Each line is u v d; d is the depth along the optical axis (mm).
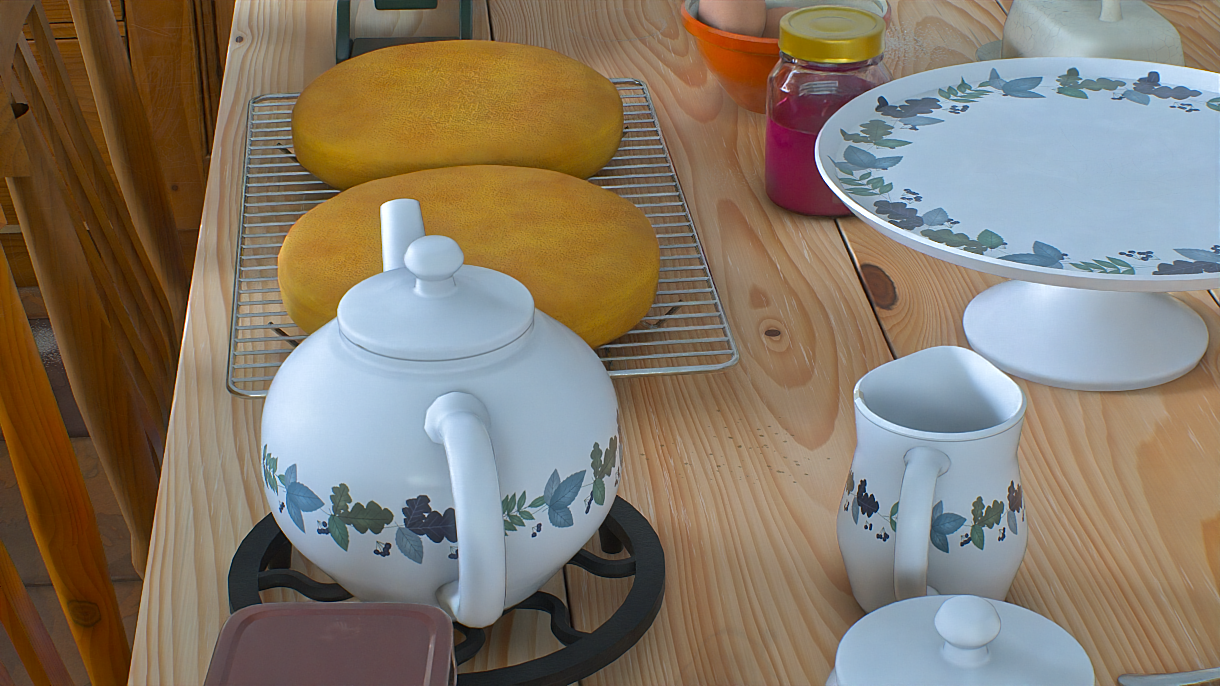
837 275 1270
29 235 1300
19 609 1162
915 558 898
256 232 1326
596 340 1143
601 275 1148
